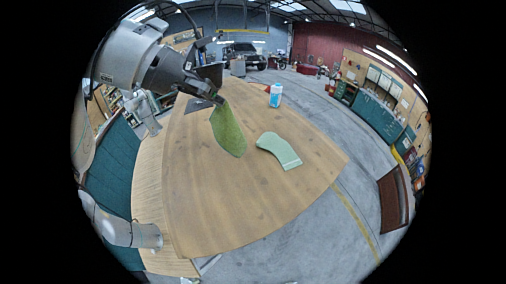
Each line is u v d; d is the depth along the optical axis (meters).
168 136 0.466
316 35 5.585
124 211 0.395
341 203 0.775
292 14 4.371
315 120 1.857
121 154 0.741
